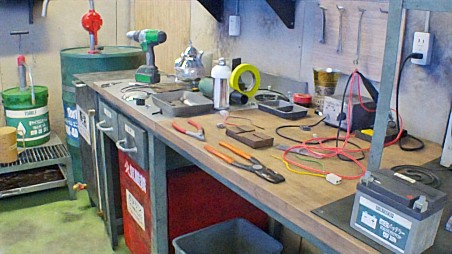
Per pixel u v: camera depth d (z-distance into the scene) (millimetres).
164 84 1555
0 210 2083
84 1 2538
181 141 927
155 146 1142
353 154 859
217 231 1325
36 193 2326
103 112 1524
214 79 1172
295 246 1536
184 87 1508
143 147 1181
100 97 1579
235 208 1498
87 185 2109
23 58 2259
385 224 493
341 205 615
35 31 2406
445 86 928
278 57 1473
